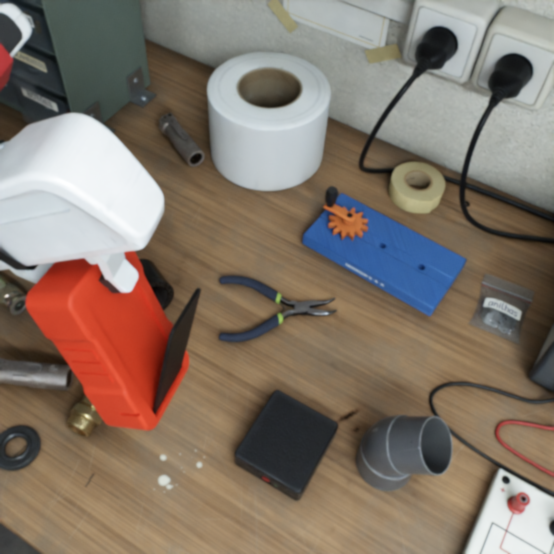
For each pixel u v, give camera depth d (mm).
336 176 866
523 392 685
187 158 849
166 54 1010
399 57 808
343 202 811
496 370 699
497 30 672
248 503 603
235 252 781
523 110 771
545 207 849
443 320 735
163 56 1007
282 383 679
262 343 707
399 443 562
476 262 788
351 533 591
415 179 855
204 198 831
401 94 676
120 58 877
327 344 710
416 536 592
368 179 865
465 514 606
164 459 624
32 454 617
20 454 622
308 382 681
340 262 768
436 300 727
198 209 820
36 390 662
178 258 772
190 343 703
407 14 748
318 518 598
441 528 597
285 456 606
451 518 603
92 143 344
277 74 834
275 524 593
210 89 799
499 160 837
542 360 655
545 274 781
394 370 694
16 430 630
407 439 557
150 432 641
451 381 689
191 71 987
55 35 756
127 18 853
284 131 765
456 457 639
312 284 757
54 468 615
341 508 604
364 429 652
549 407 676
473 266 784
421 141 884
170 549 576
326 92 805
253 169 814
